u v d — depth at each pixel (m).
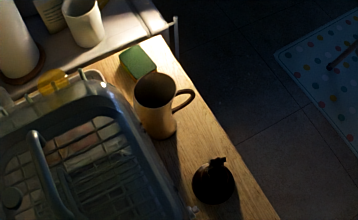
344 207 1.441
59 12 0.815
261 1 2.081
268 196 1.487
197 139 0.713
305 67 1.825
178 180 0.670
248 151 1.597
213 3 2.075
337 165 1.544
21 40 0.717
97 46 0.841
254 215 0.631
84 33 0.788
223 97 1.745
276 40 1.923
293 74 1.803
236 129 1.655
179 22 2.001
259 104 1.720
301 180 1.517
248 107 1.713
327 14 2.030
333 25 1.979
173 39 1.938
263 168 1.554
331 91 1.746
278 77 1.798
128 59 0.781
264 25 1.981
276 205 1.465
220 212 0.637
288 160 1.568
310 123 1.660
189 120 0.735
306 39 1.923
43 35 0.867
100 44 0.844
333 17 2.016
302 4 2.070
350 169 1.531
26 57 0.756
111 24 0.876
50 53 0.836
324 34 1.942
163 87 0.644
